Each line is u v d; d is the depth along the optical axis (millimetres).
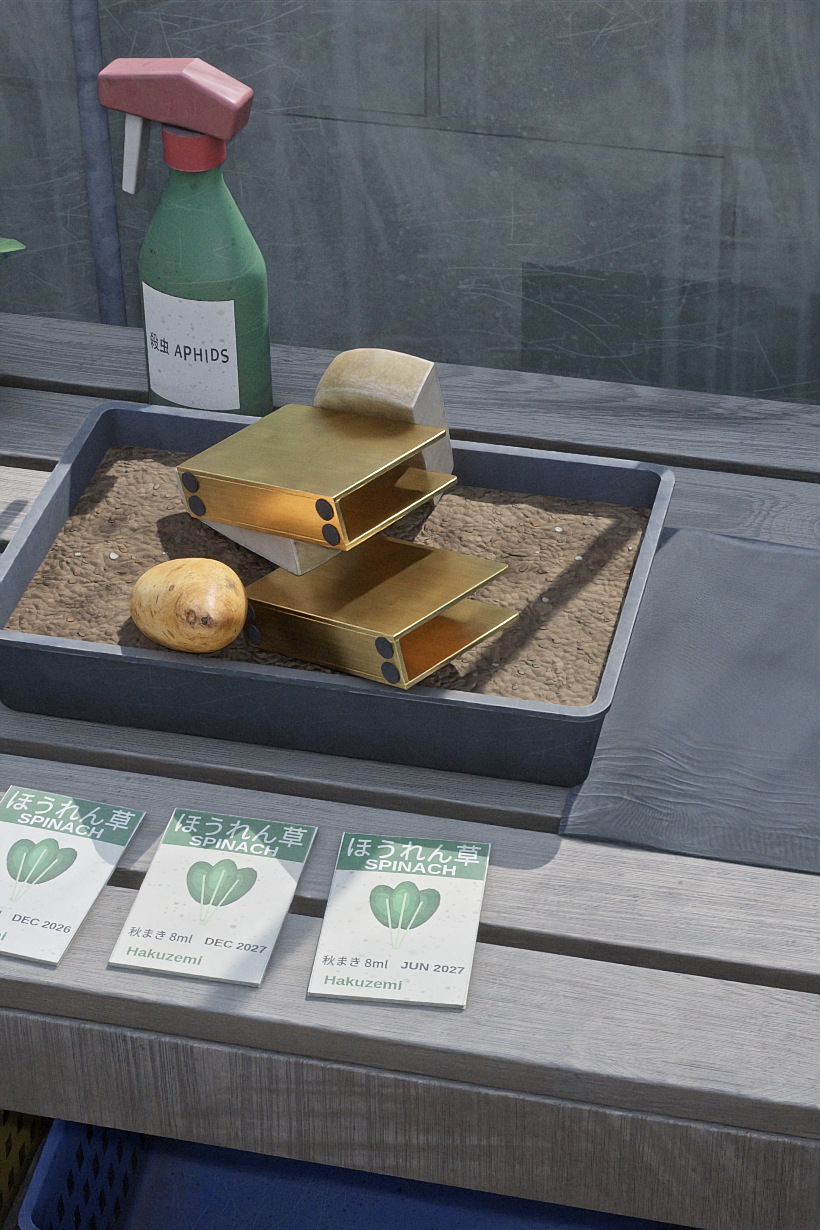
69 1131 1748
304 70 1874
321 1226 1887
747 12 1778
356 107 1882
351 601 1433
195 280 1646
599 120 1846
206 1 1861
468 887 1385
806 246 1865
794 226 1859
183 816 1430
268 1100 1348
